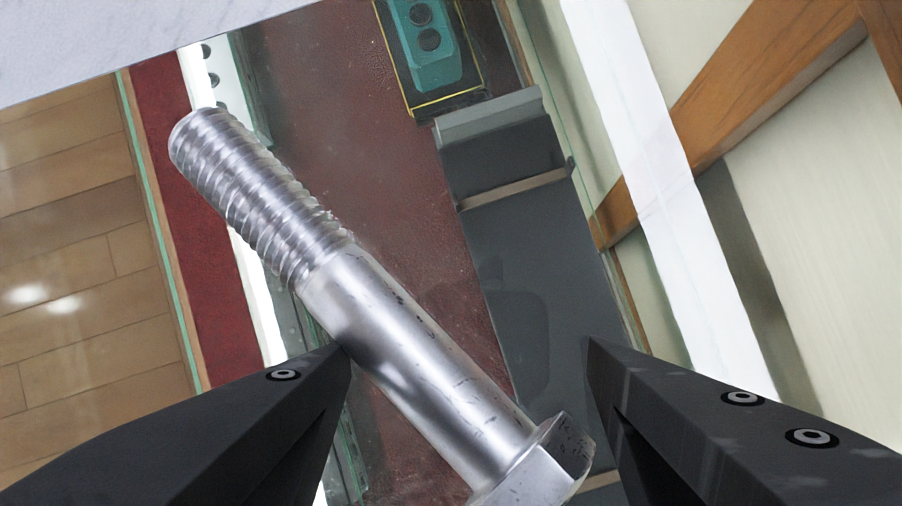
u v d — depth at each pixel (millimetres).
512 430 129
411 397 131
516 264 353
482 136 364
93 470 79
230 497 88
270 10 164
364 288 135
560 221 355
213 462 82
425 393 130
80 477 77
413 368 131
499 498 121
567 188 357
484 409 129
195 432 91
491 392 132
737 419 92
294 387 111
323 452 128
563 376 344
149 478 78
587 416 341
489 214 358
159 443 87
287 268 140
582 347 345
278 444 104
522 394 345
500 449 127
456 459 130
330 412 132
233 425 94
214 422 95
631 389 116
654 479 114
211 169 144
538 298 350
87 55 166
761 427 89
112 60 166
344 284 135
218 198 145
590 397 342
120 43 166
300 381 114
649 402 107
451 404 129
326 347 136
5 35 169
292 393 110
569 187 357
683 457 95
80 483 76
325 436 129
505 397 134
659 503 111
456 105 587
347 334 135
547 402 343
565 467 121
